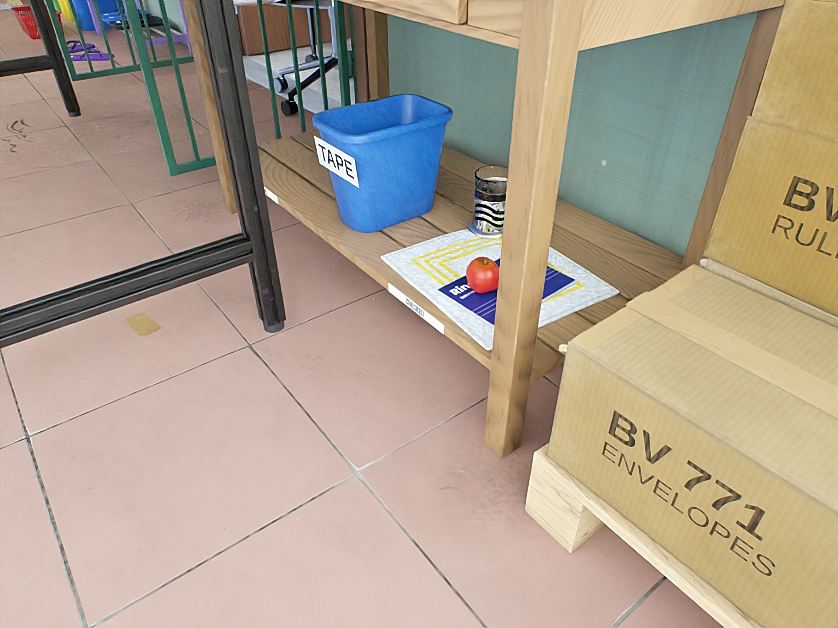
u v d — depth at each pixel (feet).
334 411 3.476
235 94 3.168
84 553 2.756
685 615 2.529
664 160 3.986
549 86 2.061
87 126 7.296
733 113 3.181
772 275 2.554
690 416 1.972
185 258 3.448
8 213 5.461
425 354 3.884
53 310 3.082
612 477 2.381
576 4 1.956
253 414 3.457
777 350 2.237
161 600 2.579
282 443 3.283
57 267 4.725
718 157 3.332
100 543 2.796
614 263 3.786
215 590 2.615
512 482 3.075
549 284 3.524
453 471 3.131
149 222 5.325
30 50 10.320
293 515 2.918
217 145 5.071
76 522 2.886
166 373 3.736
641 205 4.258
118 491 3.029
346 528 2.861
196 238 5.096
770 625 2.034
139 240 5.068
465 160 5.116
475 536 2.827
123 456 3.209
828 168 2.236
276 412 3.469
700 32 3.503
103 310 3.245
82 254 4.884
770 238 2.503
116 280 3.300
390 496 3.006
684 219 4.027
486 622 2.505
